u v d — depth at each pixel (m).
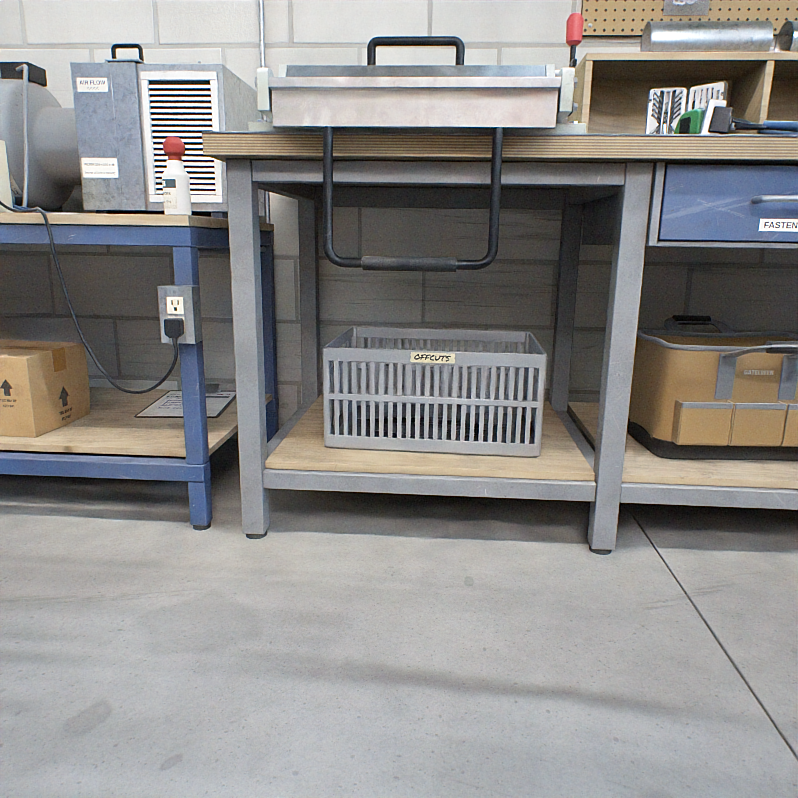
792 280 1.930
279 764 0.829
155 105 1.563
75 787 0.790
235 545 1.419
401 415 1.478
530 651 1.067
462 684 0.985
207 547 1.407
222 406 1.867
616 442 1.341
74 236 1.348
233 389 2.125
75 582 1.257
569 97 1.103
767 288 1.940
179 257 1.345
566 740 0.877
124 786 0.792
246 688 0.968
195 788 0.791
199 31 1.880
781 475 1.387
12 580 1.260
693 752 0.860
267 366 2.029
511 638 1.101
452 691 0.969
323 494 1.711
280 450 1.498
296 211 1.980
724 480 1.365
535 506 1.655
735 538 1.492
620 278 1.265
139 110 1.576
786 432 1.424
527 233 1.949
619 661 1.045
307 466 1.421
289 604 1.193
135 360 2.124
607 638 1.105
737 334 1.634
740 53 1.590
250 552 1.388
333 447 1.517
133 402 1.915
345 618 1.151
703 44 1.646
